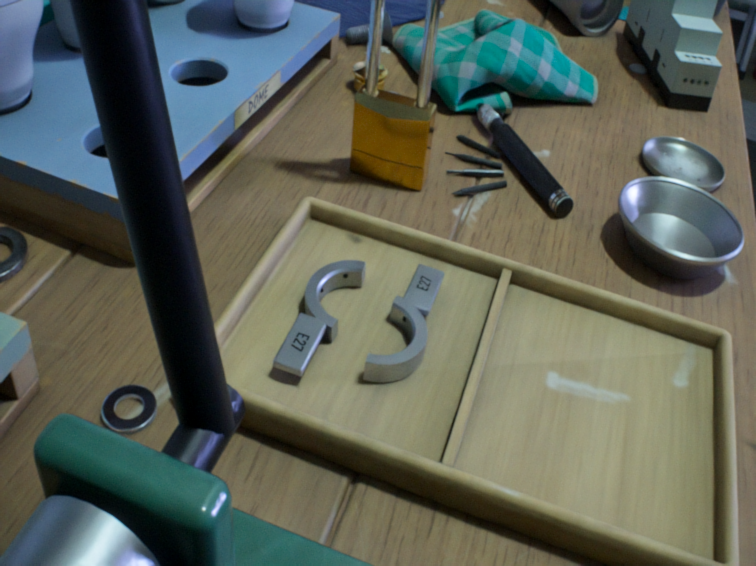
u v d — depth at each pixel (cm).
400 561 24.0
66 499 14.0
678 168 43.5
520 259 36.0
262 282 31.5
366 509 25.3
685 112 49.5
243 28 44.6
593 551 24.4
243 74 40.0
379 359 28.2
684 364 31.1
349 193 38.4
